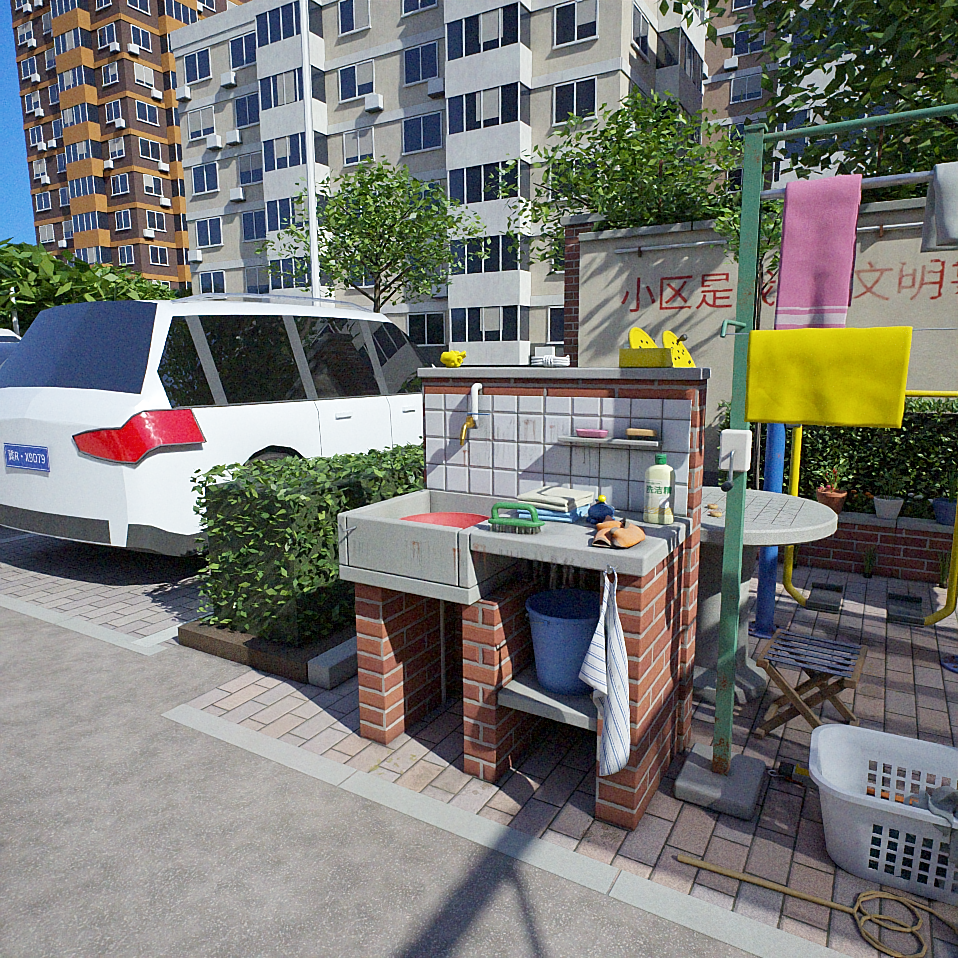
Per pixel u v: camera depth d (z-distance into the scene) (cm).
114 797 206.9
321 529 292.9
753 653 303.2
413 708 244.8
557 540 187.1
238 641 299.7
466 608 207.2
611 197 547.6
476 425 242.1
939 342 442.6
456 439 251.6
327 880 173.2
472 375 243.4
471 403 241.6
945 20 404.2
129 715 254.7
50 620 348.2
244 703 262.9
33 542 499.7
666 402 210.8
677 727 225.2
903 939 154.3
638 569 172.3
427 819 195.5
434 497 259.0
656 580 189.2
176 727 246.1
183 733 242.1
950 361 441.1
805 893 166.1
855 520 408.3
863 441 447.1
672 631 209.2
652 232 519.8
